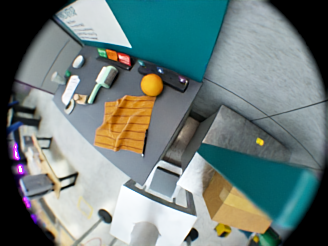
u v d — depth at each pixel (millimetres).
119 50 513
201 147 491
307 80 136
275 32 117
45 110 1873
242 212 299
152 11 202
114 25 307
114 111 464
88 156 1503
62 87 602
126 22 275
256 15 114
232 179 158
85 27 364
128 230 449
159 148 449
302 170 54
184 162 794
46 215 1636
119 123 486
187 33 235
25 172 1978
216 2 119
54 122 1741
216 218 312
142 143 461
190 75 434
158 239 414
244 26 156
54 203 1581
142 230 386
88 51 598
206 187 513
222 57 288
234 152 201
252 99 377
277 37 123
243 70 282
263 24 121
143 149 448
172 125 451
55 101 601
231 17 154
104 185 1414
